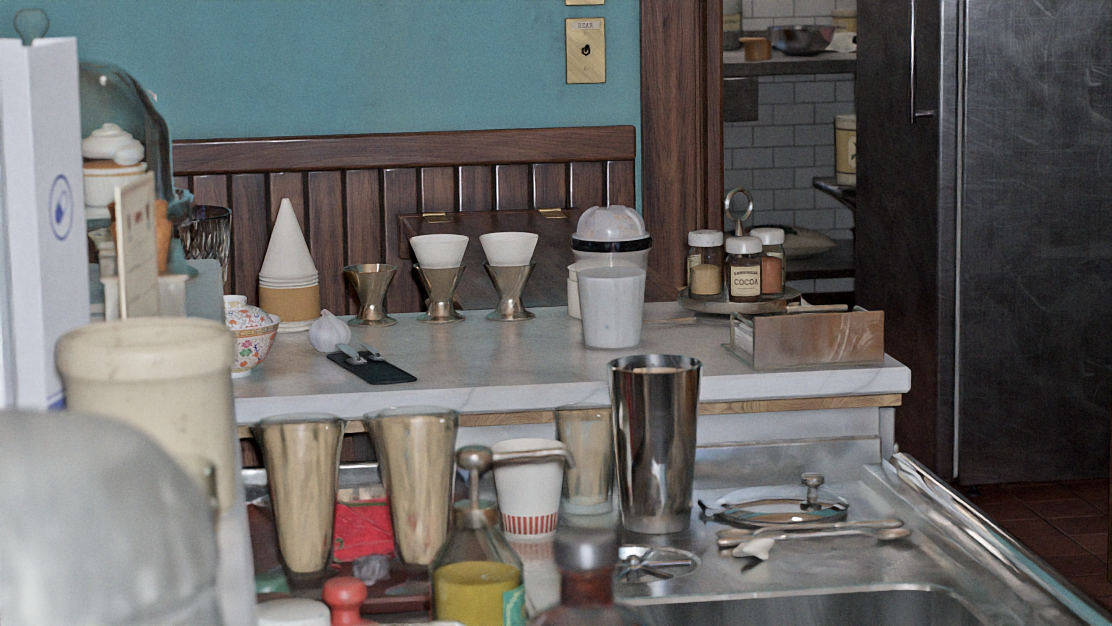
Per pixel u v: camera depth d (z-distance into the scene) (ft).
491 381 9.031
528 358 9.460
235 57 13.537
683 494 8.350
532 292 11.026
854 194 21.724
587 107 13.876
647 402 8.236
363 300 10.233
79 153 5.917
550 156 13.821
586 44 13.732
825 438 9.028
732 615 7.659
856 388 9.130
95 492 2.842
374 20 13.614
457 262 10.260
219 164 13.555
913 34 18.616
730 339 9.469
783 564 7.962
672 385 8.224
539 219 13.455
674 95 13.872
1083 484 19.684
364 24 13.610
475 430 8.976
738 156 28.688
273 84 13.594
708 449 8.945
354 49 13.626
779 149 28.747
